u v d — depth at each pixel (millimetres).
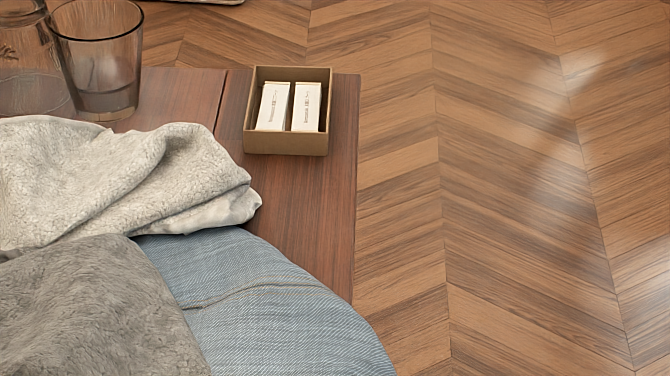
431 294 2004
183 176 900
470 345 1903
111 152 956
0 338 786
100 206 887
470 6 2889
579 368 1864
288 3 2884
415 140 2394
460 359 1876
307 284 840
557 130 2435
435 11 2864
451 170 2309
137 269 836
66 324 760
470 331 1930
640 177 2301
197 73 1123
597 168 2324
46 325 769
